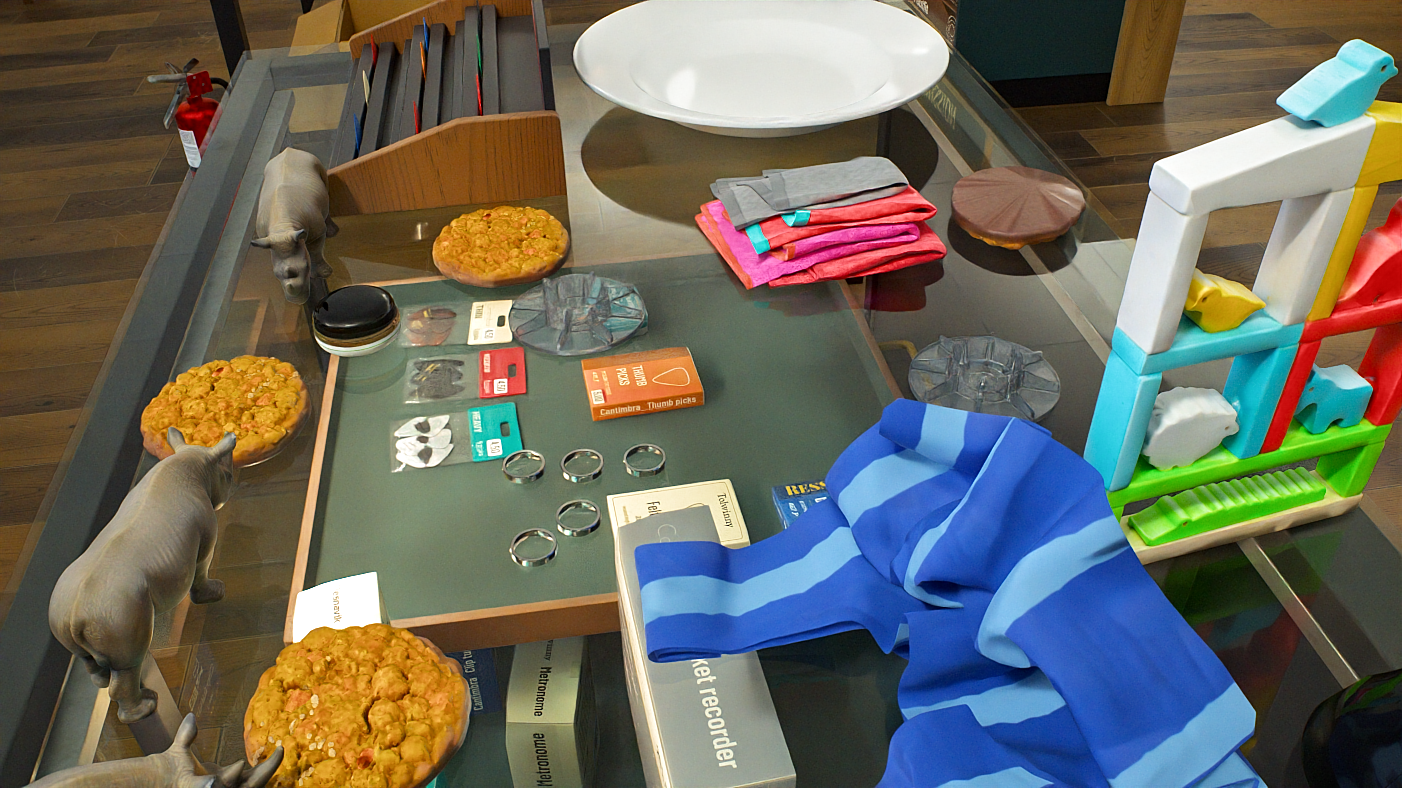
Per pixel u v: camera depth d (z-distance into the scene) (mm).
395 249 2600
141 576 415
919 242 671
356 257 2575
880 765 956
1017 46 3048
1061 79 3138
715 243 695
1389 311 426
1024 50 3058
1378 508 1863
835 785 942
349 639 440
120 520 433
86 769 338
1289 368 429
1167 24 3052
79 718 461
